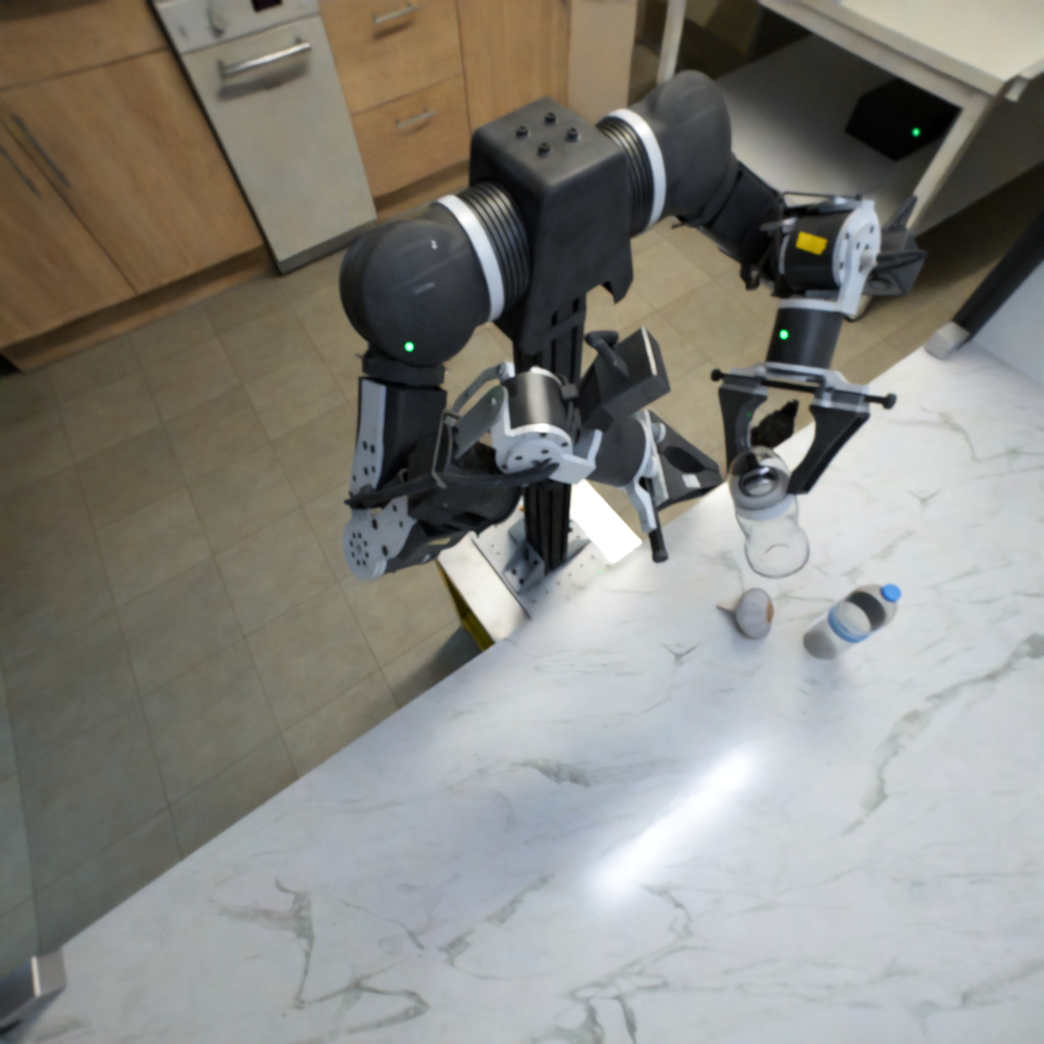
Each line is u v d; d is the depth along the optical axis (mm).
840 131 2190
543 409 374
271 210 2007
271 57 1668
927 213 1942
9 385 2036
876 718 681
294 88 1797
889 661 712
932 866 610
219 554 1688
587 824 639
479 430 387
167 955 598
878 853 617
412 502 445
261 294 2227
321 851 636
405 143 2161
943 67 1486
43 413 1971
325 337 2102
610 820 640
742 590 764
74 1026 577
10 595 1649
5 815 1378
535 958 583
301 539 1703
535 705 703
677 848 625
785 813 637
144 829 1348
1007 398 899
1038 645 716
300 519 1736
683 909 598
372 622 1571
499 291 458
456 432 411
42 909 1286
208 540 1712
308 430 1898
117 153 1719
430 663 1511
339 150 1995
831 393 456
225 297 2226
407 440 473
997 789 643
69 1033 575
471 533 1154
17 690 1518
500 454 384
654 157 485
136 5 1542
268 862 633
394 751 683
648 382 345
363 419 484
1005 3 1561
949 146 1551
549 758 673
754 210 572
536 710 700
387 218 2403
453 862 626
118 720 1470
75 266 1857
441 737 689
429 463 428
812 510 818
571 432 415
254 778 1391
